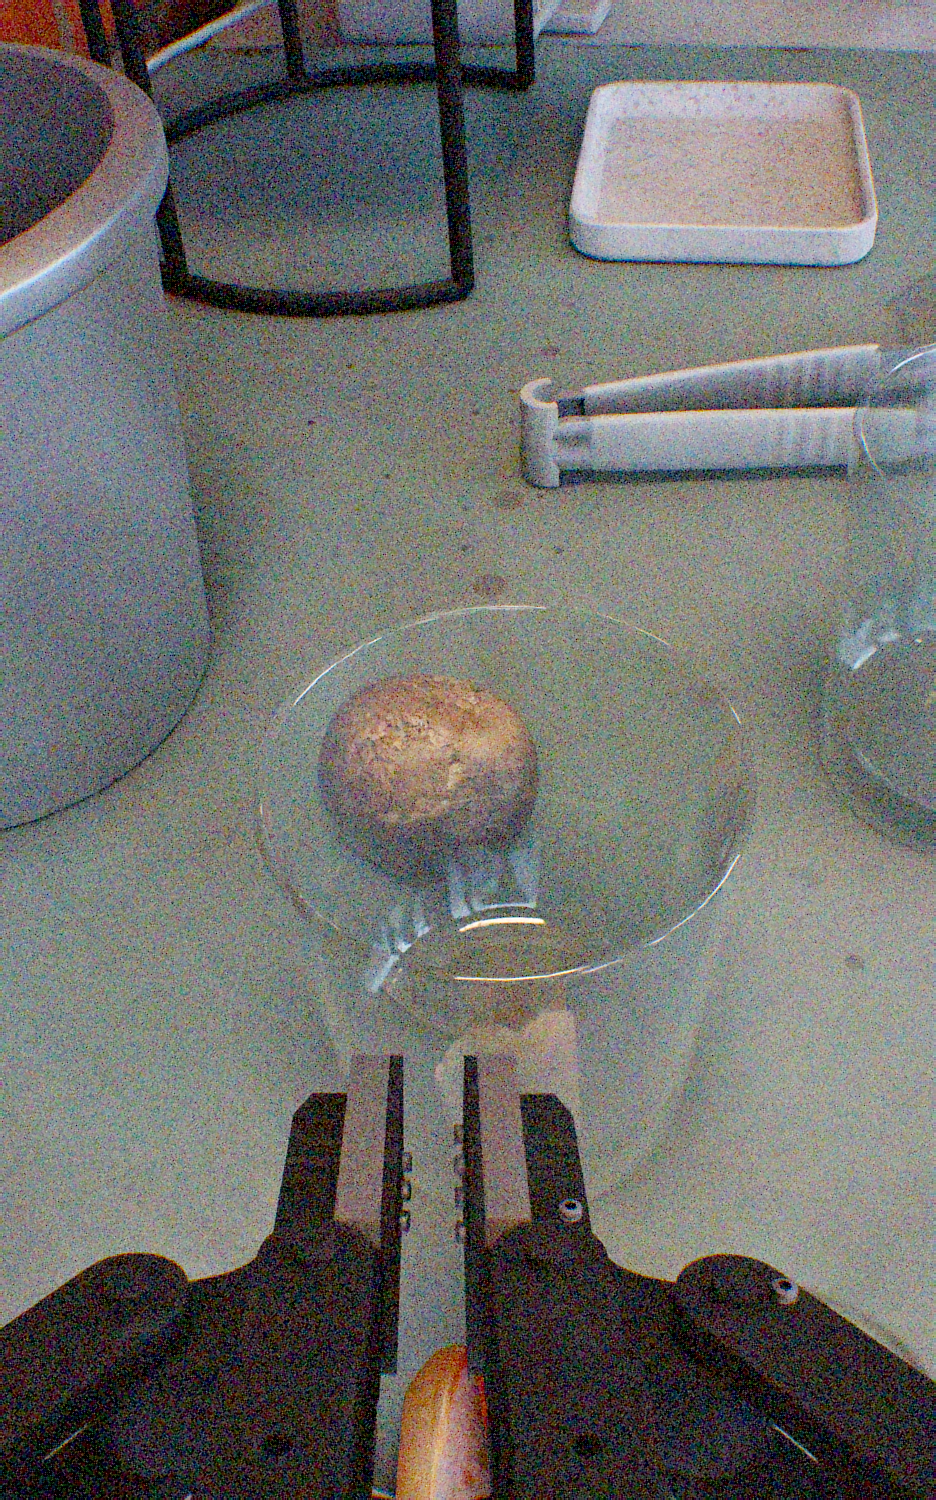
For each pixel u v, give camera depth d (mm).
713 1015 283
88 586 292
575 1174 160
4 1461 114
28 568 277
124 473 286
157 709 336
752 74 599
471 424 430
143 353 281
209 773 338
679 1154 263
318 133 584
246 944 304
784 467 405
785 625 360
